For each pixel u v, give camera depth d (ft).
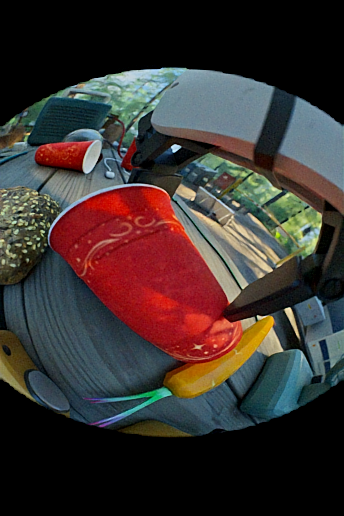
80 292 0.259
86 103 0.340
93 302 0.261
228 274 0.623
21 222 0.166
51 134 0.532
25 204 0.179
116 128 1.064
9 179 0.270
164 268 0.168
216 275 0.567
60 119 0.405
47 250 0.269
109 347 0.204
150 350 0.239
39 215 0.212
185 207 0.942
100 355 0.180
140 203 0.175
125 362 0.191
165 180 0.226
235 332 0.187
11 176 0.282
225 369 0.174
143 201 0.179
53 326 0.173
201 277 0.191
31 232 0.191
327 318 3.627
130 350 0.219
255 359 0.327
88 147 0.426
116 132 1.174
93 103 0.373
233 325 0.192
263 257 10.776
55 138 0.608
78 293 0.255
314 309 4.064
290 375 0.165
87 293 0.267
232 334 0.182
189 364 0.206
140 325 0.167
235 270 0.688
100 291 0.172
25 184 0.321
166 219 0.198
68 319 0.203
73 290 0.252
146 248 0.167
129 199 0.167
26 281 0.194
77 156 0.446
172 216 0.219
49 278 0.234
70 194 0.440
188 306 0.166
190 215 0.877
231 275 0.632
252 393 0.164
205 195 9.041
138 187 0.175
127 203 0.165
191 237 0.675
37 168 0.416
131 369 0.182
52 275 0.243
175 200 0.899
